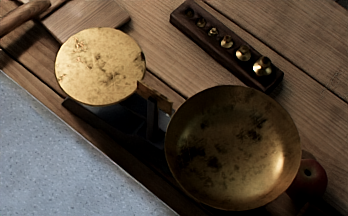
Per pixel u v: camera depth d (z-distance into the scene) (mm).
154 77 1264
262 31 1281
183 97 1249
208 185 1028
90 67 1126
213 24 1268
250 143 1053
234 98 1064
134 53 1129
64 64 1133
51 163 700
